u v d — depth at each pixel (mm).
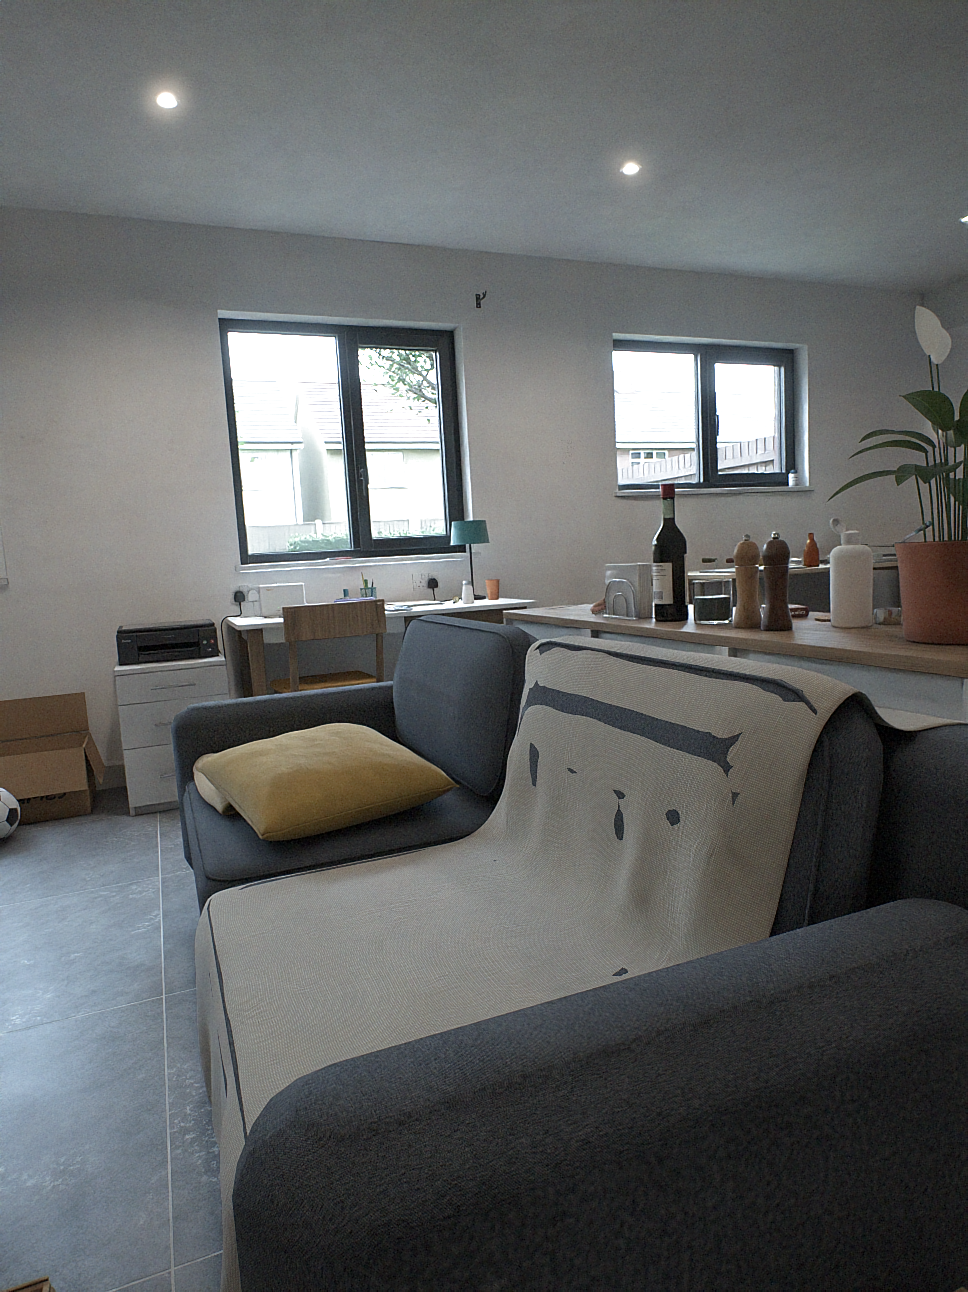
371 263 3986
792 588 5177
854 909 889
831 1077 641
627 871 1103
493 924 1149
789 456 5190
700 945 949
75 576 3613
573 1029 633
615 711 1200
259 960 1115
